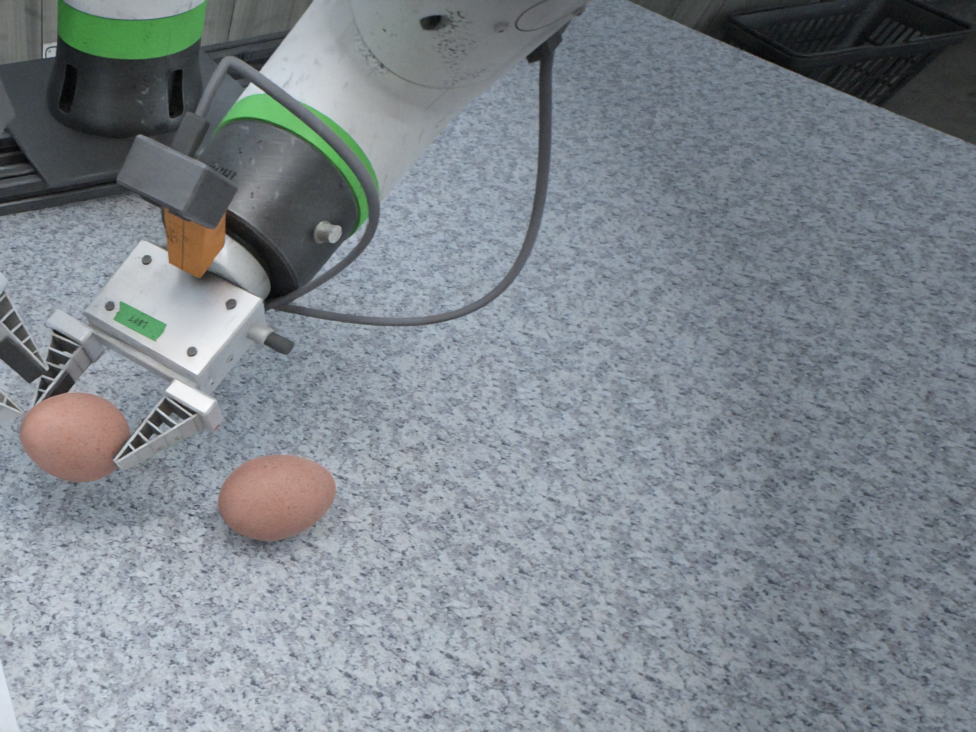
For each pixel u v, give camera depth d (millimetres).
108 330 501
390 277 730
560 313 693
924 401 621
